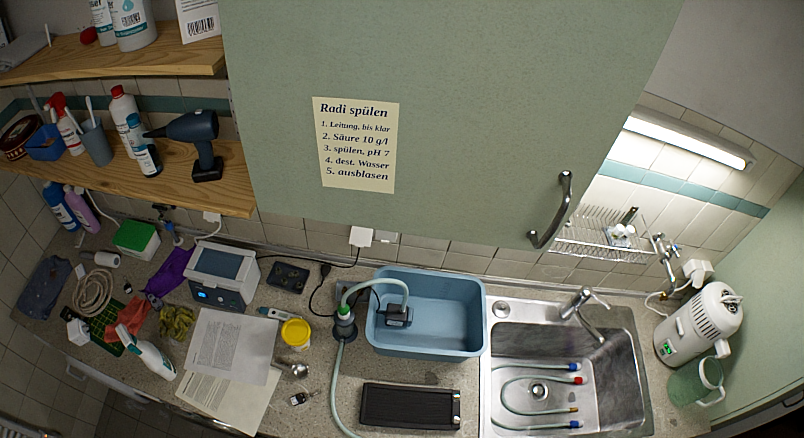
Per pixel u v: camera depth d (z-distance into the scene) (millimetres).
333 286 1136
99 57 462
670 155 746
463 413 908
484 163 452
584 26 302
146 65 438
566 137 407
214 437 1401
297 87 391
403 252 1142
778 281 737
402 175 481
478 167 458
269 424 815
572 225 976
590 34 307
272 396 870
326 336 1018
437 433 863
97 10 430
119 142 784
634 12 278
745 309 867
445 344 1045
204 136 636
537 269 1153
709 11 472
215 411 804
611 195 873
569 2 287
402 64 361
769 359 698
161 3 571
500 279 1198
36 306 813
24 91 704
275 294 1084
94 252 1043
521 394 1210
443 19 320
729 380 851
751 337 806
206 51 473
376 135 434
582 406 1182
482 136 421
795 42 431
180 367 863
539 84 360
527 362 1301
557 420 1142
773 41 457
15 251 818
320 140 447
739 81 559
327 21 329
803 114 550
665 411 916
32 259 917
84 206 1006
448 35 332
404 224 556
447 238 573
